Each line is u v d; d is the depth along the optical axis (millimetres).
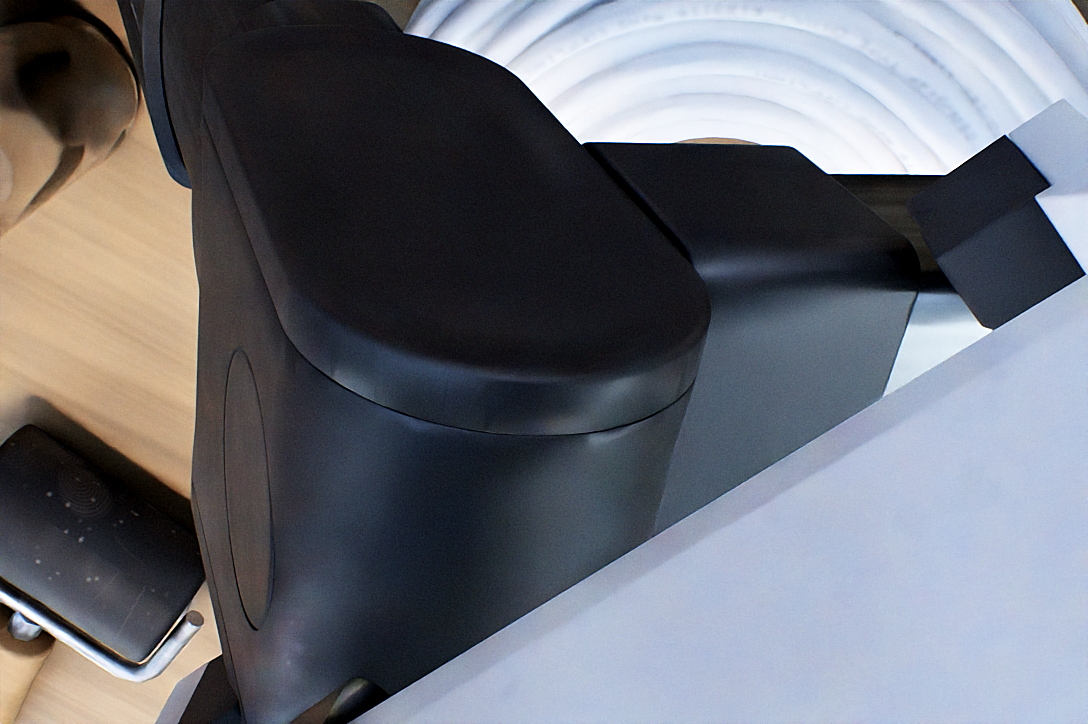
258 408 105
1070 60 241
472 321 91
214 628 421
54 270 365
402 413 87
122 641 375
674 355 90
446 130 121
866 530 58
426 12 258
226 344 119
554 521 92
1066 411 55
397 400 87
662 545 70
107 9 325
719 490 118
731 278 106
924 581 52
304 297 89
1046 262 96
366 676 100
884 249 112
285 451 97
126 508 378
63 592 369
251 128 113
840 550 58
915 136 249
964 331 120
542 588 96
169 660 400
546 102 260
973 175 104
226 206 115
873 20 241
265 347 100
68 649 437
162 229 353
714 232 109
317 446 93
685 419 112
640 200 113
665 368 90
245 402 111
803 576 58
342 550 95
